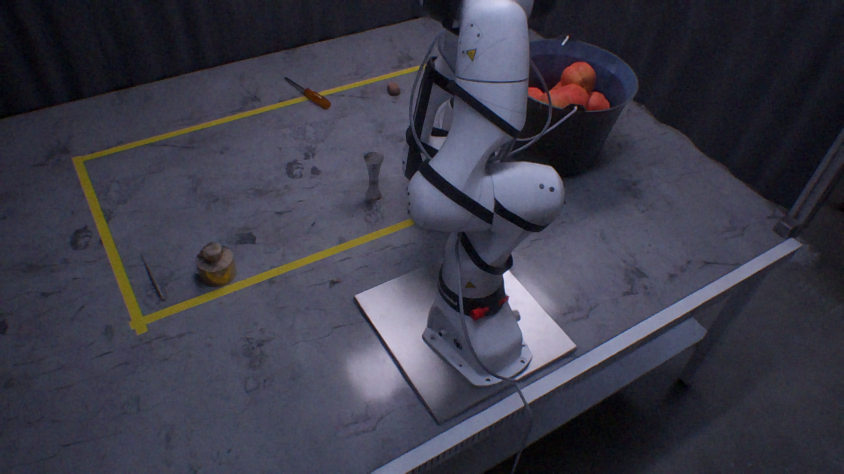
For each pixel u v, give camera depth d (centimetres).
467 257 107.5
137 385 113.6
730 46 156.8
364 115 174.9
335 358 120.2
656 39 173.8
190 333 122.0
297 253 138.1
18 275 129.0
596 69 163.5
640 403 199.3
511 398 117.0
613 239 147.3
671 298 135.9
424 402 113.9
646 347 186.1
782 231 150.6
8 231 137.2
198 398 112.6
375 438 109.5
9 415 107.9
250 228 142.4
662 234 149.5
